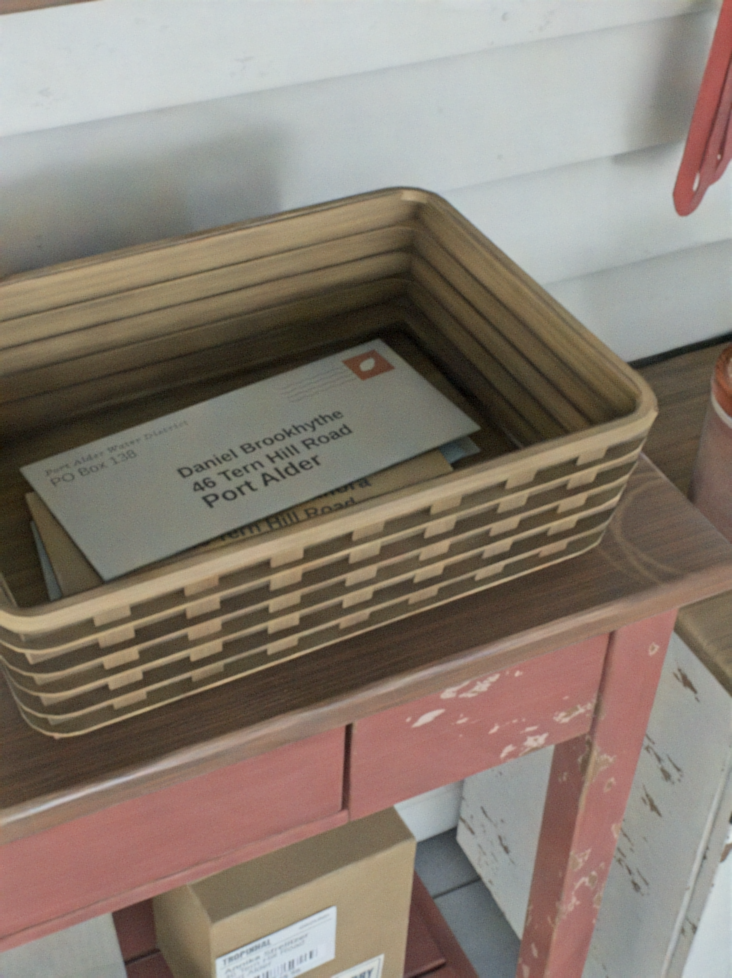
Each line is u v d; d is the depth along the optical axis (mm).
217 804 775
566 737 891
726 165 1155
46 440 863
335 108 1043
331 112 1043
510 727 856
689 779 1170
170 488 812
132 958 1274
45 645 639
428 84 1067
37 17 907
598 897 1033
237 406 869
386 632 763
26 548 794
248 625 699
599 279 1269
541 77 1107
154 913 1248
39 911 763
